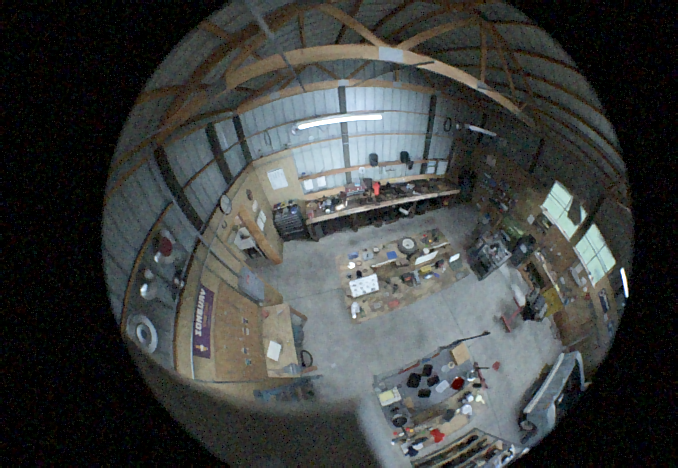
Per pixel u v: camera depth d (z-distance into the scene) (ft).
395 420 2.728
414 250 9.155
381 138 11.299
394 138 11.574
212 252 4.019
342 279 8.307
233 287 4.897
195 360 1.313
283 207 11.933
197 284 2.832
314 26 1.849
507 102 3.407
